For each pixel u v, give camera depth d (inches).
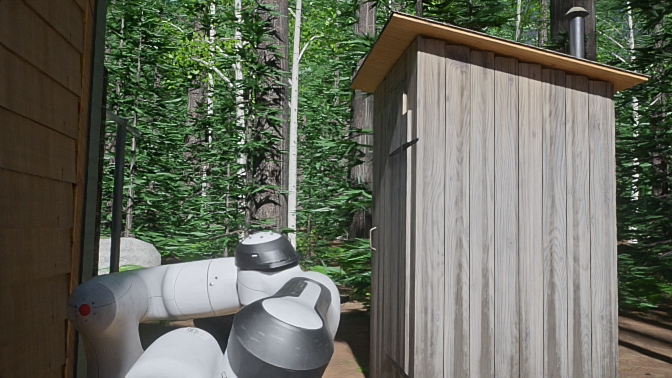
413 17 104.06
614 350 109.93
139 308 37.82
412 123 111.10
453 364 105.17
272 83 243.32
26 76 50.60
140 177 294.75
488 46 109.03
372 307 146.63
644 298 269.43
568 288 109.52
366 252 258.02
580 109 112.66
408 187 110.89
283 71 237.43
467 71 109.82
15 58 48.50
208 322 196.51
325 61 1205.17
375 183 143.63
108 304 34.81
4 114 46.77
